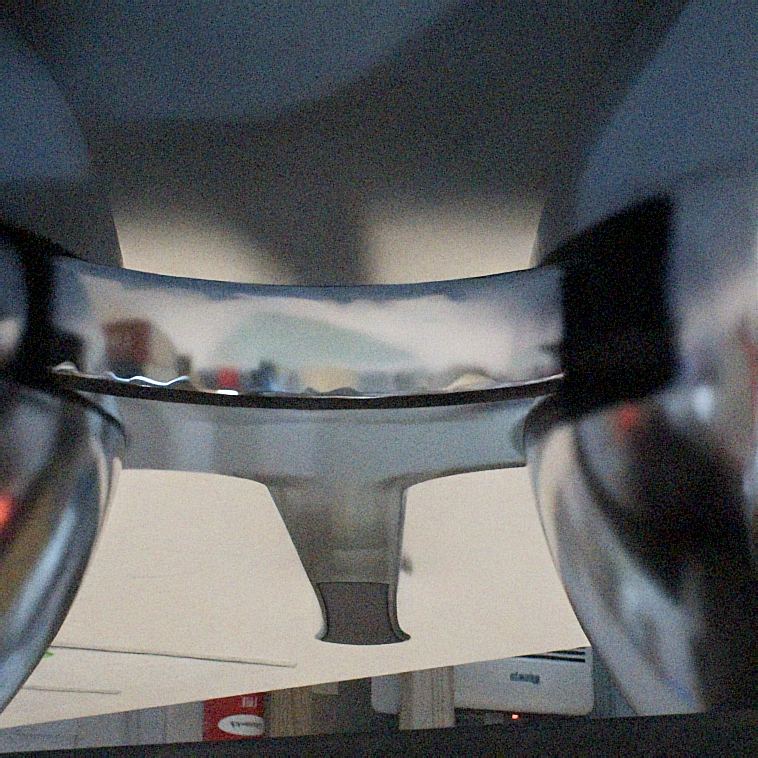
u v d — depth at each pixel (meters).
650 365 0.083
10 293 0.086
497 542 0.297
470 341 0.093
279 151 0.131
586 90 0.120
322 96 0.121
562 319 0.089
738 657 0.082
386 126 0.126
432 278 0.159
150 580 0.344
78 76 0.118
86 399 0.092
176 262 0.156
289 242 0.150
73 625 0.417
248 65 0.116
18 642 0.094
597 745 0.075
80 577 0.100
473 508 0.268
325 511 0.140
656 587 0.085
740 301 0.078
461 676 2.846
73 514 0.094
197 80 0.119
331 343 0.095
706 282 0.080
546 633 0.423
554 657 2.966
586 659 3.006
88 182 0.098
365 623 0.271
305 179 0.136
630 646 0.091
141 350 0.092
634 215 0.085
